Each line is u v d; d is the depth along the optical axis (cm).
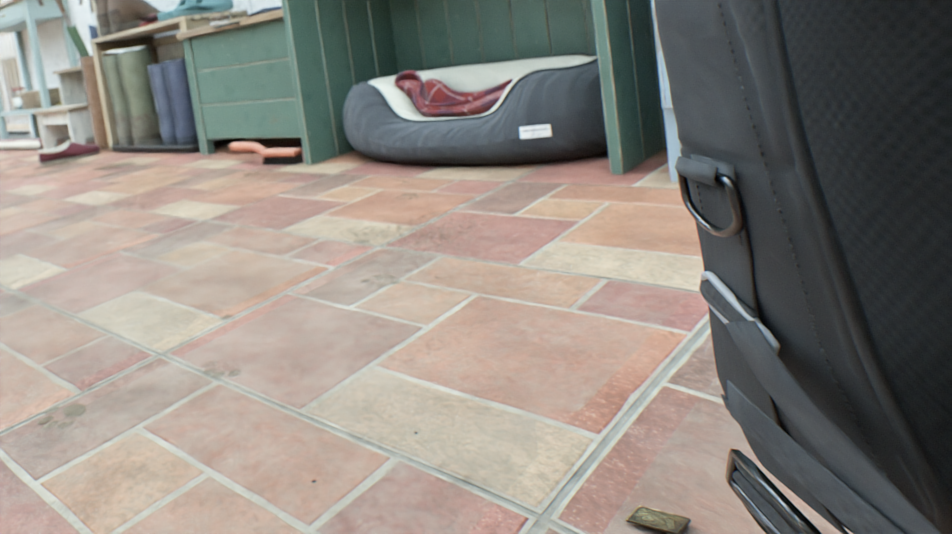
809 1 27.6
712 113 26.7
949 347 27.0
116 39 300.0
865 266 28.2
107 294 105.9
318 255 108.1
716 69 25.9
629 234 94.2
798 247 25.0
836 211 28.3
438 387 63.5
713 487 47.3
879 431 26.8
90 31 324.6
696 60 26.9
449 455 52.9
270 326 83.7
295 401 65.2
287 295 93.0
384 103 172.3
